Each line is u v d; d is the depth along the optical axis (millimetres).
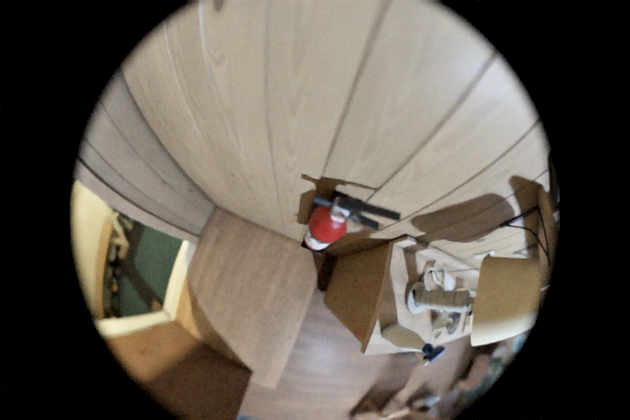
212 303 826
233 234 1076
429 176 202
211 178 576
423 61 62
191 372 279
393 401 576
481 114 62
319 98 161
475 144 101
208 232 1034
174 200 625
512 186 82
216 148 341
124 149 173
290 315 923
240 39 76
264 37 79
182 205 712
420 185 231
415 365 863
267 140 270
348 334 1034
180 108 197
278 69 127
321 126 206
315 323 1045
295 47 94
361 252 762
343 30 64
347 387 751
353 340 1012
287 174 364
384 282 444
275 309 922
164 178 494
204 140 315
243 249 1050
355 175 285
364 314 464
